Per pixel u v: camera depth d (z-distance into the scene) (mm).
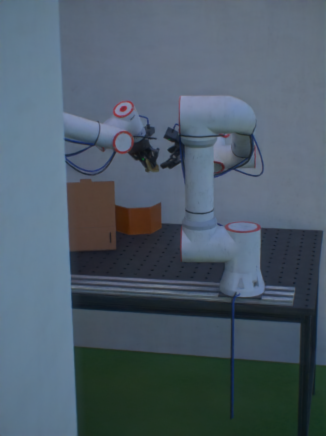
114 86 4039
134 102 4040
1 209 953
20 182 1004
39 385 1096
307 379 3018
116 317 4341
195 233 2941
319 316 4131
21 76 994
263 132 3958
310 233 3703
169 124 4034
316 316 3801
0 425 977
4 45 942
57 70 1111
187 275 3253
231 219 4093
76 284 3152
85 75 4053
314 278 3205
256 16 3832
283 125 3932
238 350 4258
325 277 4076
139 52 3975
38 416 1097
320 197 3983
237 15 3847
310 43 3816
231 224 3009
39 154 1061
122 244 3601
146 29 3942
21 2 984
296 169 3972
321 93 3862
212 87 3951
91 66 4036
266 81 3896
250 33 3856
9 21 953
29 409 1065
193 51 3926
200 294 3017
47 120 1083
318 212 4003
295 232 3719
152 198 4143
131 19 3944
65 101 4104
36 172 1054
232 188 4054
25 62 1004
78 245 3510
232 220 4094
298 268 3308
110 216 3491
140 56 3979
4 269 969
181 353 4322
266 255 3449
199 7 3870
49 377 1132
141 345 4354
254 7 3824
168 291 3048
